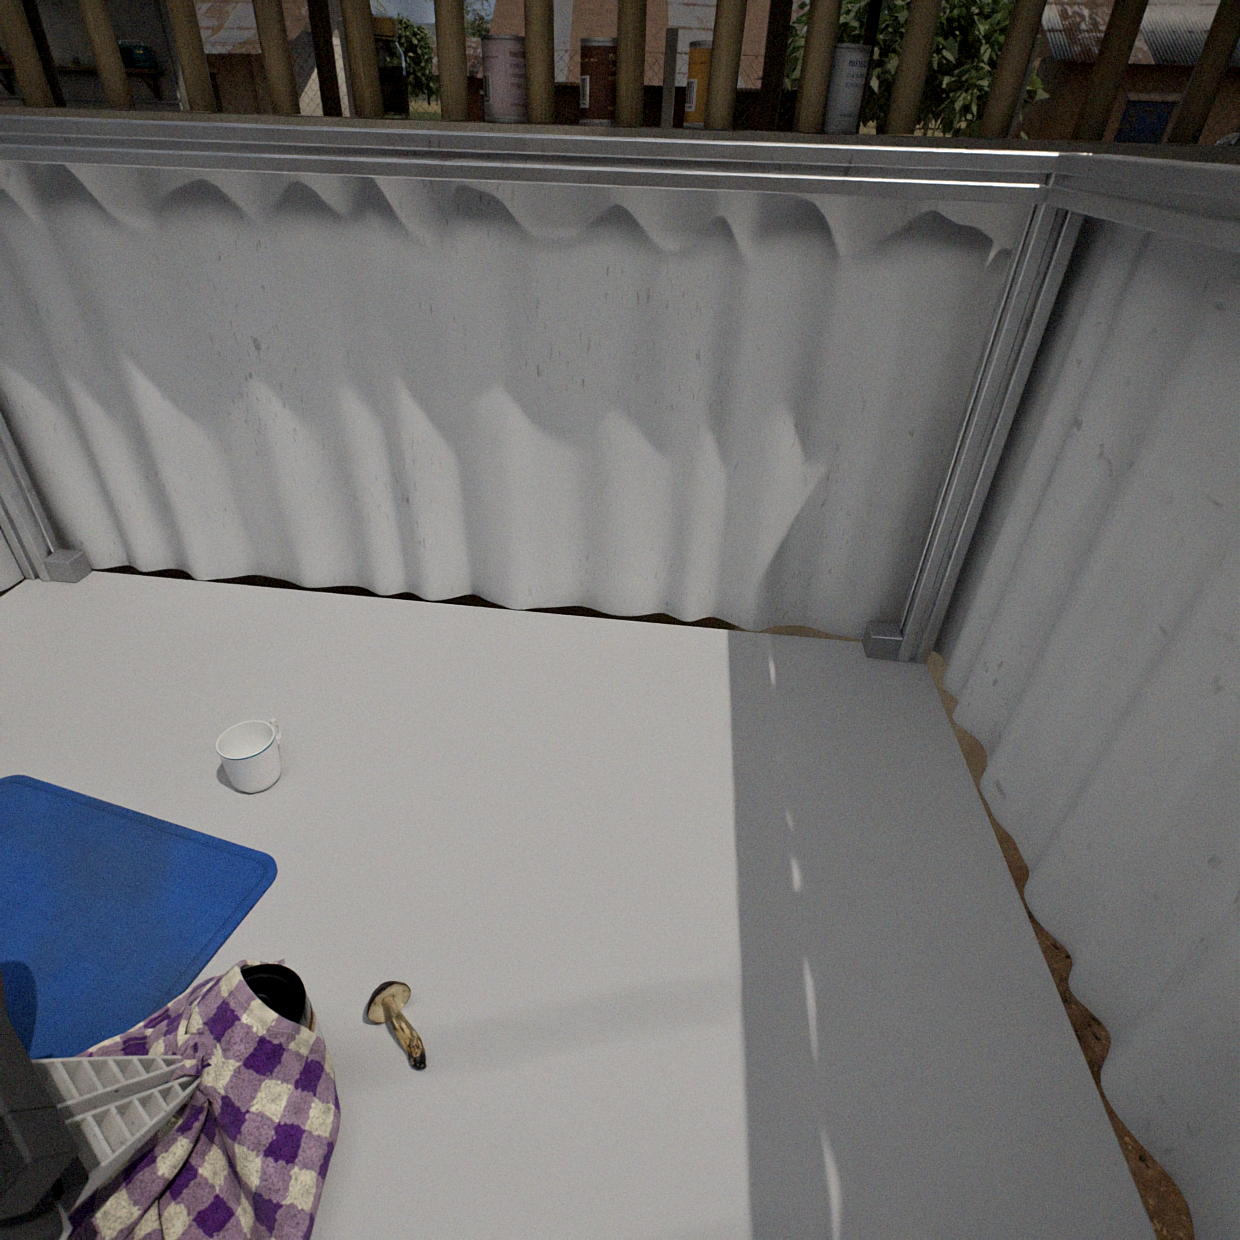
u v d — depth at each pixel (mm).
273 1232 444
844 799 780
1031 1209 487
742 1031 579
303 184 799
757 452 900
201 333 913
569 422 921
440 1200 484
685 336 844
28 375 971
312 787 776
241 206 825
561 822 746
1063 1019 592
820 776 807
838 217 758
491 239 805
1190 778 514
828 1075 553
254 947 627
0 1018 359
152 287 893
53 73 3292
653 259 804
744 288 812
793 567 994
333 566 1086
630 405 890
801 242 768
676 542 993
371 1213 478
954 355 814
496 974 612
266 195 816
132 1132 421
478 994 598
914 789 795
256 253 852
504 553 1018
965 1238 474
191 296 888
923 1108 536
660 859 711
